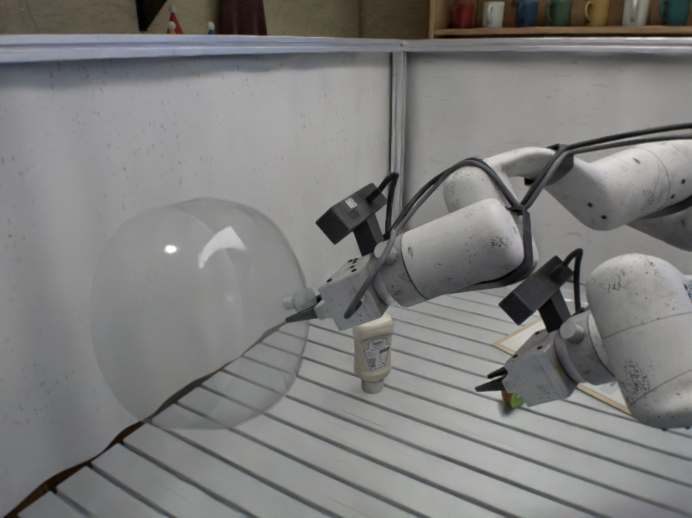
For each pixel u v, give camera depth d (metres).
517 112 1.300
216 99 0.871
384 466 0.773
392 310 1.222
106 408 0.797
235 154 0.935
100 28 1.332
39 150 0.629
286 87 1.028
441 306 1.237
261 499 0.706
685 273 1.215
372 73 1.339
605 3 1.709
